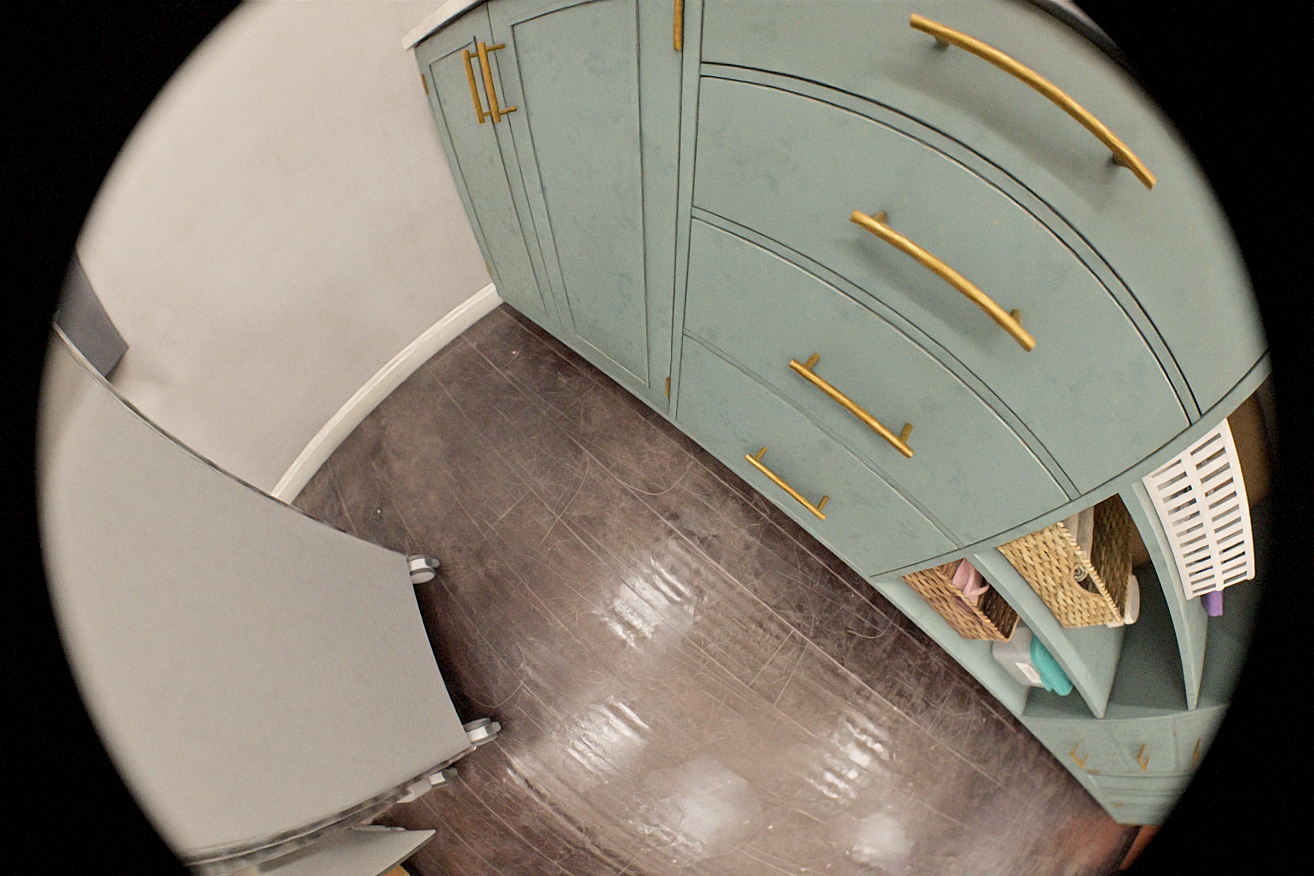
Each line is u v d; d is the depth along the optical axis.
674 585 0.693
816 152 0.187
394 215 0.585
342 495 0.767
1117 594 0.190
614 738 0.560
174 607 0.088
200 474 0.171
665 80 0.197
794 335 0.355
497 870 0.381
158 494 0.100
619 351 0.675
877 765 0.496
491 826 0.443
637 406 0.871
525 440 0.833
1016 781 0.365
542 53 0.212
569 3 0.136
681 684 0.609
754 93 0.171
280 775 0.110
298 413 0.668
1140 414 0.089
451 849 0.392
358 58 0.193
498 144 0.394
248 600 0.198
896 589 0.572
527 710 0.578
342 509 0.750
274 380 0.553
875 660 0.607
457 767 0.504
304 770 0.144
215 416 0.417
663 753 0.546
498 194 0.518
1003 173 0.098
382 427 0.859
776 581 0.692
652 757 0.542
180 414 0.307
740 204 0.274
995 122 0.074
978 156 0.103
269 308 0.445
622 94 0.232
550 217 0.483
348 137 0.340
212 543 0.170
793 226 0.257
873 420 0.313
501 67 0.249
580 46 0.191
